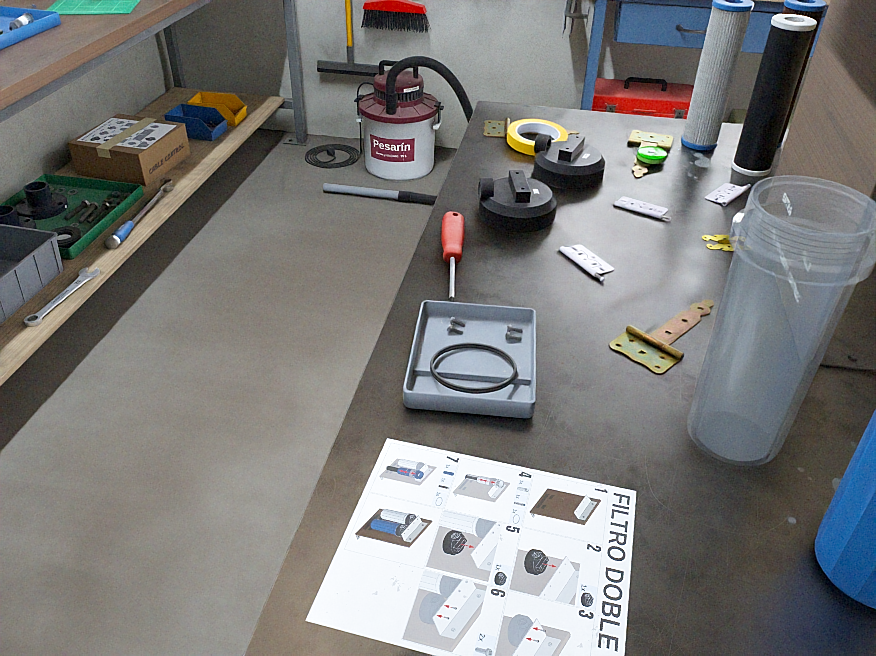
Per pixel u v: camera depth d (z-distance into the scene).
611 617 0.609
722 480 0.729
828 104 0.899
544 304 0.959
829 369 0.868
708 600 0.624
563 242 1.084
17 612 1.523
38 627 1.498
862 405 0.820
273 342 2.241
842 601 0.626
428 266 1.025
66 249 2.158
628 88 2.856
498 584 0.631
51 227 2.322
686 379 0.848
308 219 2.840
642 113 2.803
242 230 2.764
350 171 3.177
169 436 1.924
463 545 0.662
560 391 0.827
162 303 2.387
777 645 0.593
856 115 0.805
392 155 3.033
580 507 0.698
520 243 1.079
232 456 1.874
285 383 2.096
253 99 3.229
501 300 0.964
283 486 1.800
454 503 0.699
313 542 0.661
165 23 2.131
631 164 1.301
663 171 1.281
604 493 0.712
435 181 3.119
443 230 1.057
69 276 2.114
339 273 2.548
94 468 1.833
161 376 2.108
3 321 1.933
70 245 2.210
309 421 1.978
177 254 2.622
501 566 0.645
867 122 0.773
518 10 2.980
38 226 2.326
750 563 0.654
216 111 2.923
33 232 2.083
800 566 0.652
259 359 2.176
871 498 0.571
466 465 0.737
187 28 3.288
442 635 0.593
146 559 1.630
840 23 0.895
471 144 1.354
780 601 0.624
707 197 1.203
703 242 1.093
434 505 0.696
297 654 0.579
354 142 3.416
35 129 2.581
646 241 1.092
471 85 3.196
